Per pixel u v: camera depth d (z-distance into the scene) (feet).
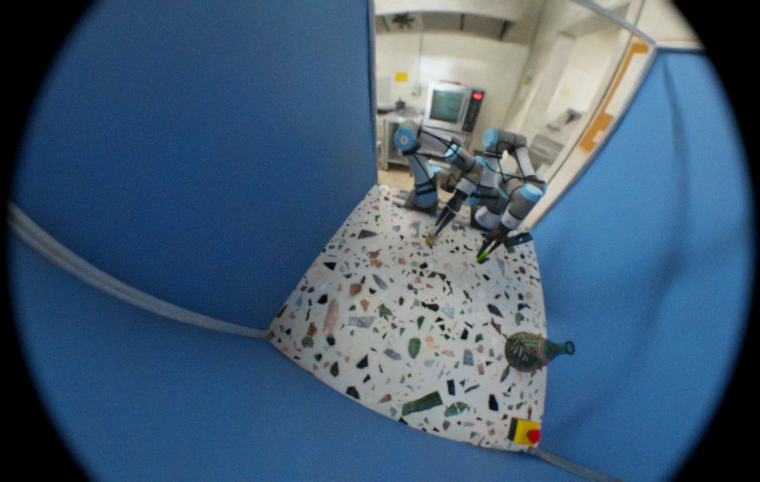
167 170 0.459
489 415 0.977
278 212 1.288
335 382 1.240
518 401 1.001
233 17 0.326
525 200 1.156
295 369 1.178
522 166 1.429
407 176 8.156
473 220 2.415
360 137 2.073
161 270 0.528
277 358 1.174
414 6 2.324
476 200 1.921
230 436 0.270
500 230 1.516
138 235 0.392
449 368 1.294
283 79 0.817
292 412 0.610
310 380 1.129
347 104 1.549
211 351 0.632
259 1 0.354
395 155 8.139
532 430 0.683
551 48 1.876
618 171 0.783
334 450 0.468
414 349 1.426
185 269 0.668
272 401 0.606
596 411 0.426
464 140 7.192
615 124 0.717
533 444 0.628
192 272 0.714
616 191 0.820
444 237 2.308
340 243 2.261
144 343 0.286
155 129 0.335
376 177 3.022
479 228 2.305
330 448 0.472
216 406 0.346
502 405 1.011
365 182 2.752
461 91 4.346
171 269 0.584
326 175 1.728
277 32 0.573
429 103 5.135
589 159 1.147
